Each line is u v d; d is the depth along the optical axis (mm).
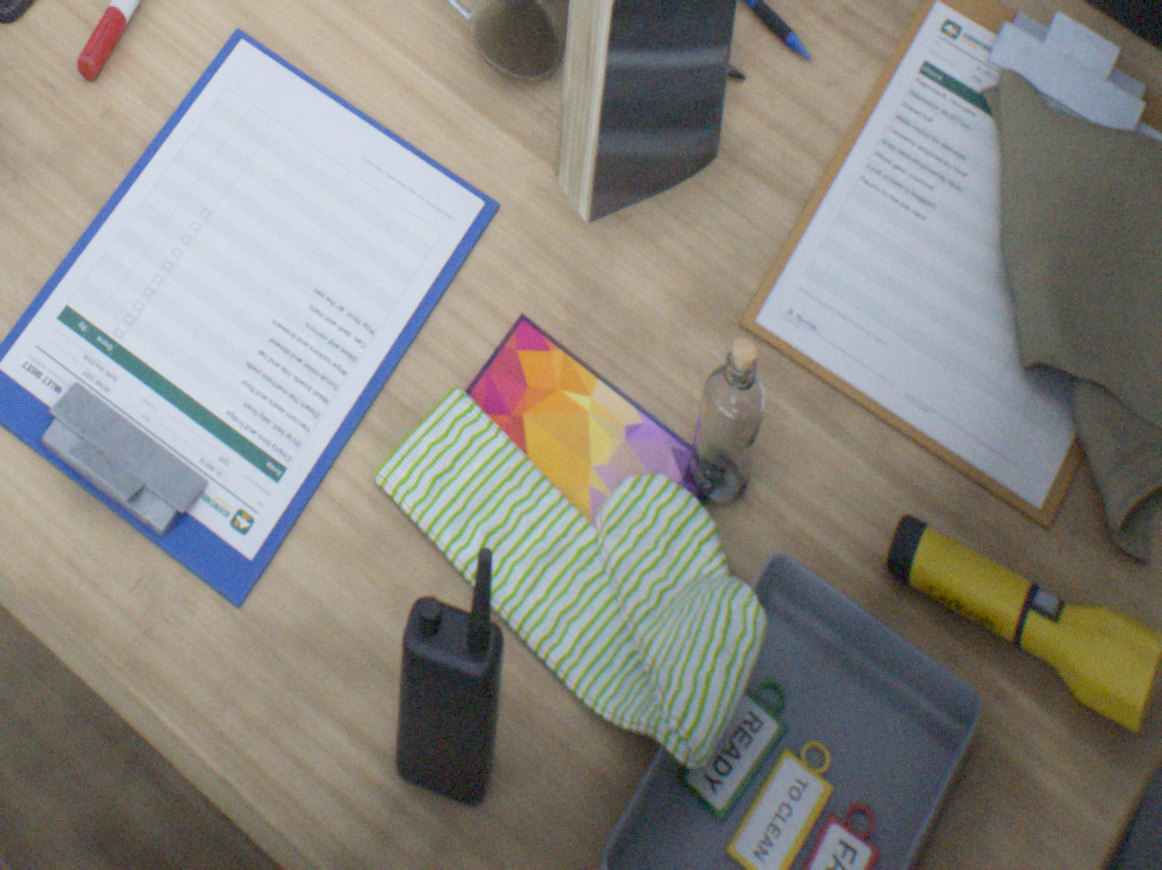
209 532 1798
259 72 2012
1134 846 2583
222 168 1963
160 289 1904
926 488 1822
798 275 1912
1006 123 1966
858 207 1945
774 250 1929
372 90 2008
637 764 1711
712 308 1902
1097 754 1715
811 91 2009
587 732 1723
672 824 1685
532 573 1773
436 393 1862
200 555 1789
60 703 2363
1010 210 1922
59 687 2371
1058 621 1723
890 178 1959
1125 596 1777
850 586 1781
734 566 1789
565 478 1823
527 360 1875
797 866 1670
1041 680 1744
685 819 1687
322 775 1706
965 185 1956
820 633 1758
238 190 1952
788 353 1878
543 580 1770
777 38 2037
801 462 1833
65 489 1820
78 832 2297
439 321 1895
